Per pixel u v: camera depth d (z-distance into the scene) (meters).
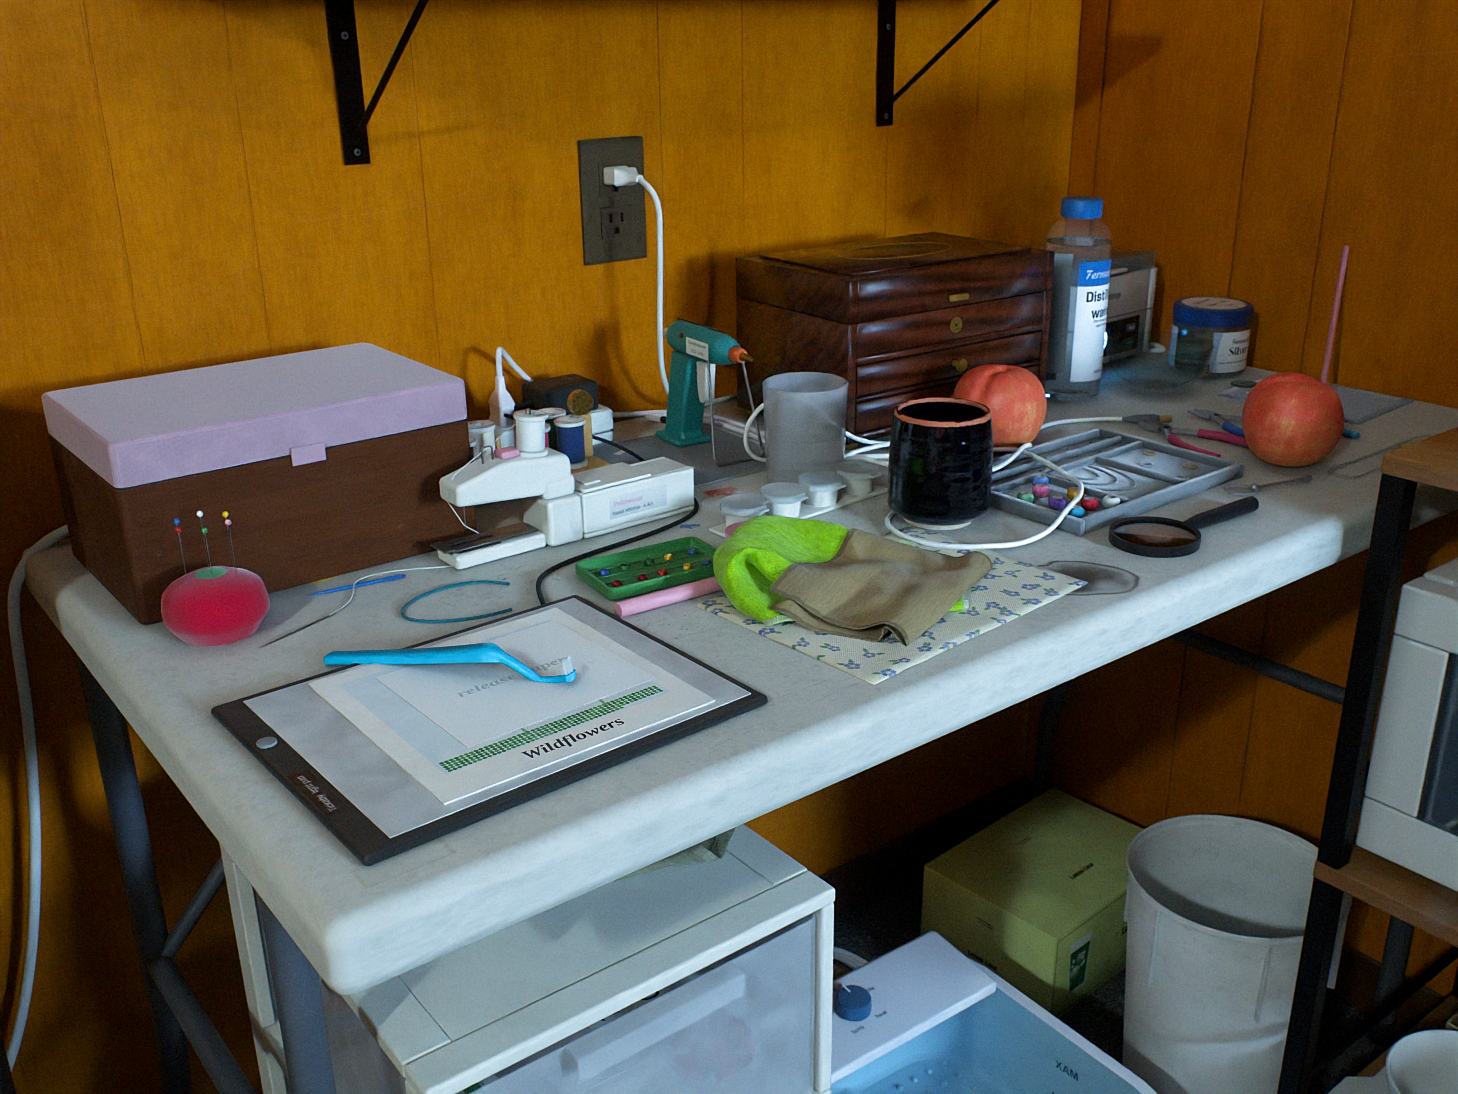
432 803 0.673
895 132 1.483
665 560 0.983
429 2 1.126
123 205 1.026
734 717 0.767
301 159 1.098
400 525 0.989
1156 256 1.606
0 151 0.967
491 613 0.901
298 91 1.082
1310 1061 1.217
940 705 0.807
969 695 0.822
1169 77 1.538
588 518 1.028
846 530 0.982
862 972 1.435
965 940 1.667
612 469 1.065
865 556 0.964
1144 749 1.795
